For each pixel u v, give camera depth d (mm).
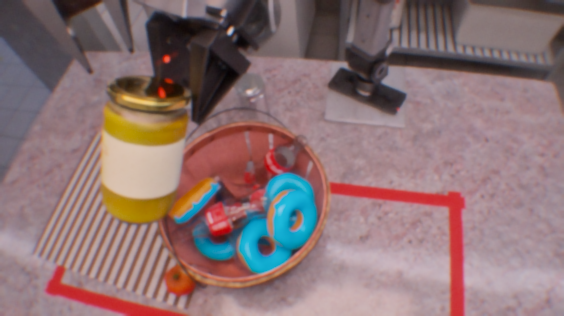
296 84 919
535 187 713
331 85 878
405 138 806
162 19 360
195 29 366
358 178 767
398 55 1972
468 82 872
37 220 787
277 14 1582
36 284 706
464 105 837
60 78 1644
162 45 370
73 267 717
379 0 602
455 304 616
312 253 694
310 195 620
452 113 829
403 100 834
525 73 1830
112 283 693
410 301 629
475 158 763
